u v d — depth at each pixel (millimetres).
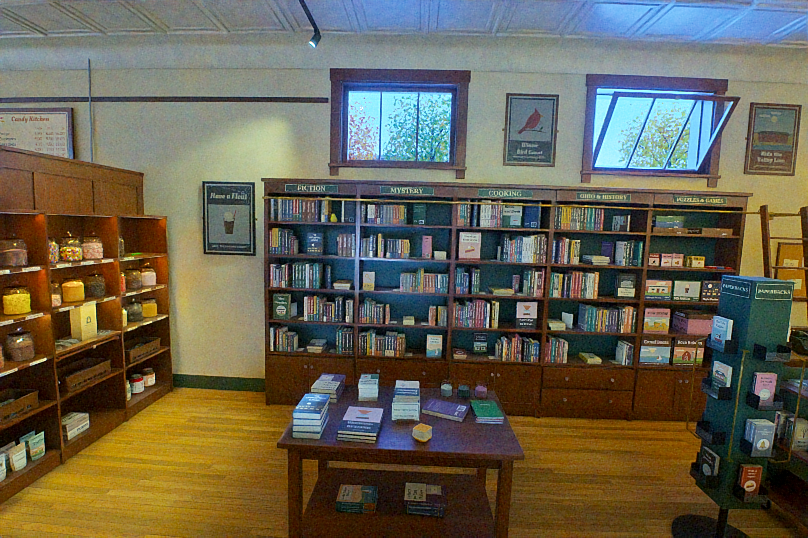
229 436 3268
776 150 3702
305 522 2107
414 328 4021
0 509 2293
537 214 3630
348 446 1865
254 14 3267
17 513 2272
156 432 3277
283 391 3824
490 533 2068
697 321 3654
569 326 3800
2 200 2599
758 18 3007
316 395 2108
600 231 3566
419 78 3753
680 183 3785
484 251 3913
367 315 3751
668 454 3171
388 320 3776
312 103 3842
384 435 1976
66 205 3109
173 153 3945
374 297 4003
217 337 4127
